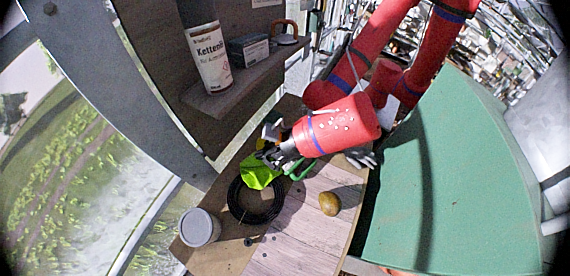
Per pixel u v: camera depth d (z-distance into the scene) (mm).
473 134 150
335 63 2944
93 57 103
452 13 169
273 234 401
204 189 524
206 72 238
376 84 755
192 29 170
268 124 315
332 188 488
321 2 818
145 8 139
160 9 163
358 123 220
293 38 467
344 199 461
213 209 444
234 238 390
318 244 378
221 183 502
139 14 136
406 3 222
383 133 772
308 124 281
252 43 321
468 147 158
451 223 141
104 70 128
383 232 339
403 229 265
